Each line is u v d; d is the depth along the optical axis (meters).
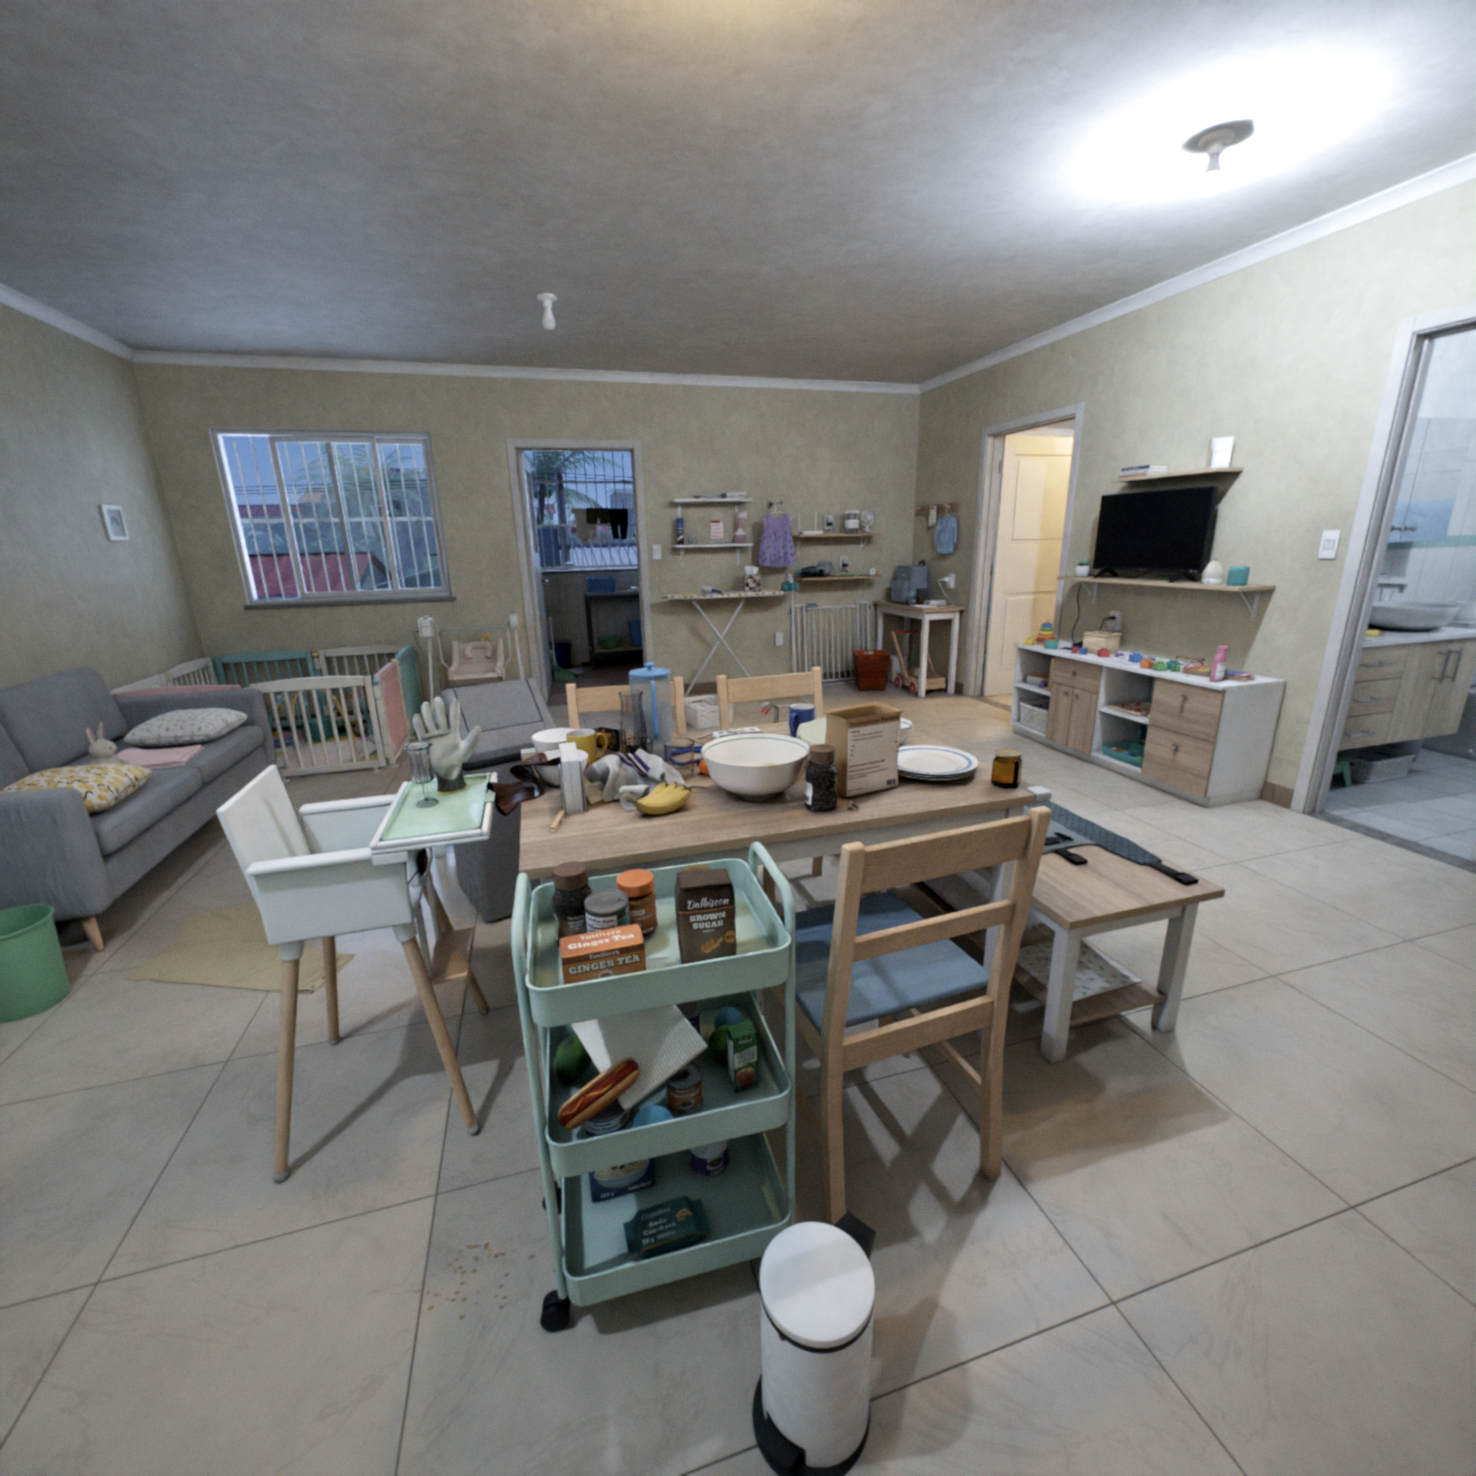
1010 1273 1.264
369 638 5.251
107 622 3.890
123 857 2.469
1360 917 2.385
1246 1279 1.245
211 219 2.679
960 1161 1.493
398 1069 1.794
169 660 4.495
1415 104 2.128
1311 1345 1.142
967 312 4.019
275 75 1.877
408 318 3.891
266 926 1.393
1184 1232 1.330
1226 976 2.088
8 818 2.141
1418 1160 1.469
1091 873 1.811
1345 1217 1.352
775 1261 1.024
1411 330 2.675
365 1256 1.322
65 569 3.587
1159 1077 1.709
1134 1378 1.103
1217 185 2.300
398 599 5.218
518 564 5.415
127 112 2.019
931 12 1.707
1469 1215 1.350
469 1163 1.516
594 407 5.272
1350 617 2.985
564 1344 1.169
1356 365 2.871
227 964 2.260
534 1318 1.209
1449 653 3.349
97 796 2.406
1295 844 2.944
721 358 4.905
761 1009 1.645
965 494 5.508
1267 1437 1.028
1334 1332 1.160
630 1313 1.213
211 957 2.301
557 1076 1.270
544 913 1.271
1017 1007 1.973
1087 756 4.072
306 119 2.072
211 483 4.714
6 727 2.813
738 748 1.728
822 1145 1.309
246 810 1.414
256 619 5.004
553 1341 1.174
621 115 2.089
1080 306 3.960
